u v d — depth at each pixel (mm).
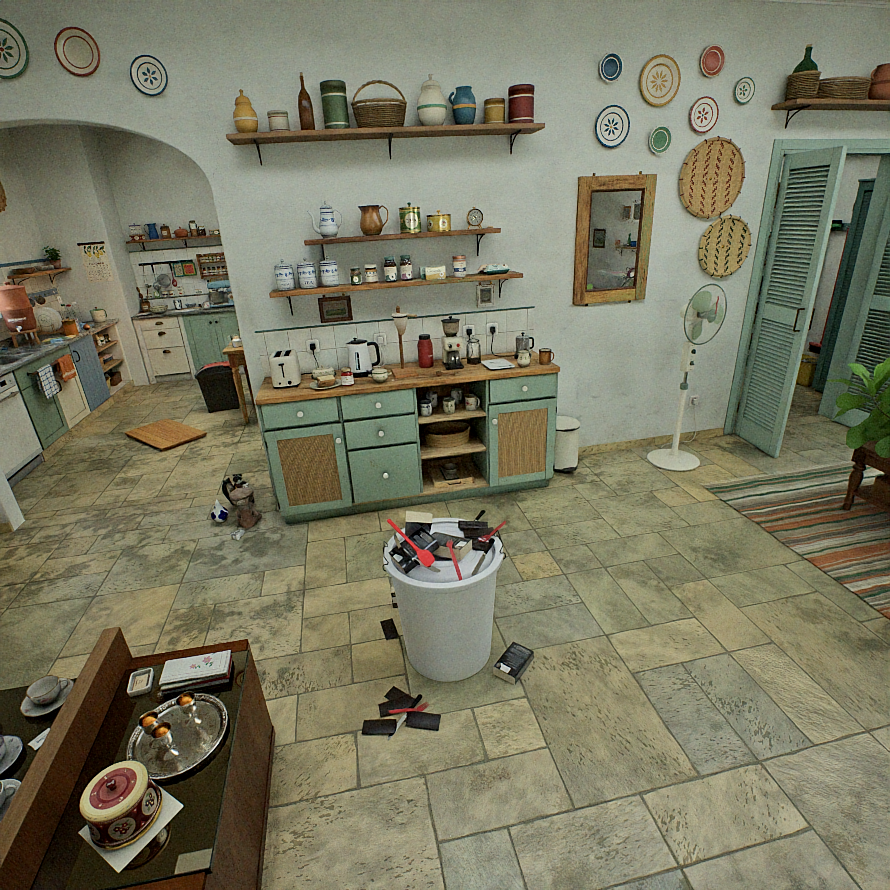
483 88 3038
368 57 2870
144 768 1254
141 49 2663
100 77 2676
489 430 3399
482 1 2863
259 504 3721
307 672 2289
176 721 1498
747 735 1890
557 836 1619
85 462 4600
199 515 3620
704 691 2081
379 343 3508
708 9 3084
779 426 3826
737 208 3621
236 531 3335
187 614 2679
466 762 1866
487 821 1674
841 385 4386
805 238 3418
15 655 2459
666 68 3166
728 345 4050
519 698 2108
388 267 3193
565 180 3333
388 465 3363
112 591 2884
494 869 1544
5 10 2491
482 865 1556
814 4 3178
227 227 3076
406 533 2189
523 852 1583
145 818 1209
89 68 2636
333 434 3206
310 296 3322
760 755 1816
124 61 2669
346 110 2834
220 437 4978
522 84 2897
